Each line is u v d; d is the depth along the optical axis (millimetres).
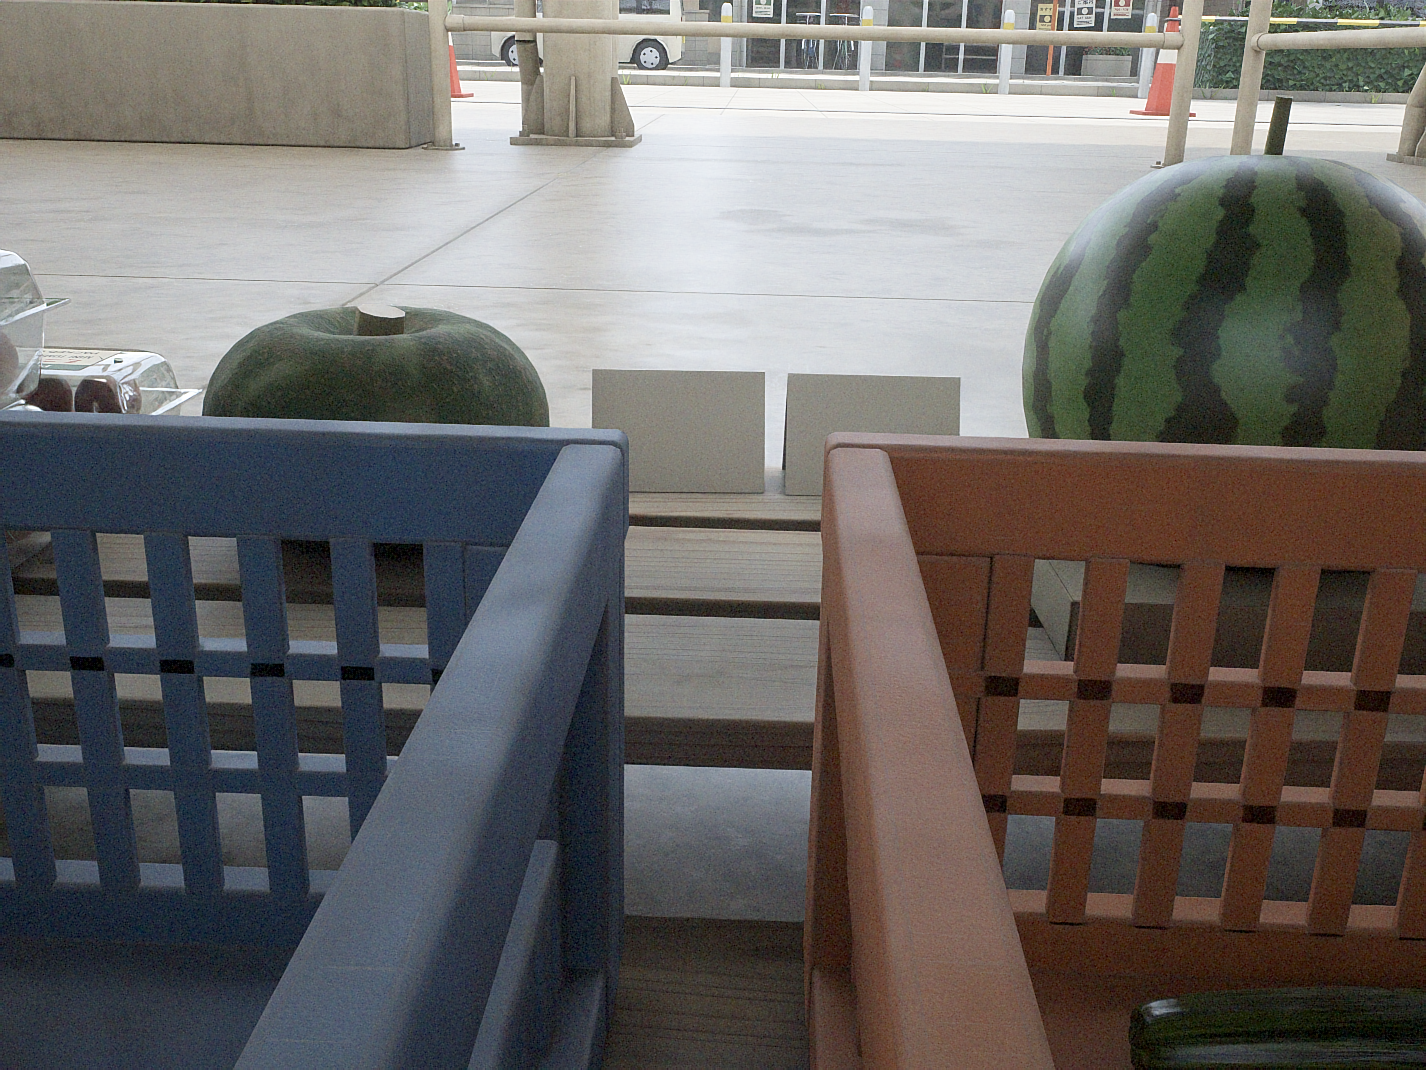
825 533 344
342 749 457
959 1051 138
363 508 358
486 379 569
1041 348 543
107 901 400
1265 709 372
